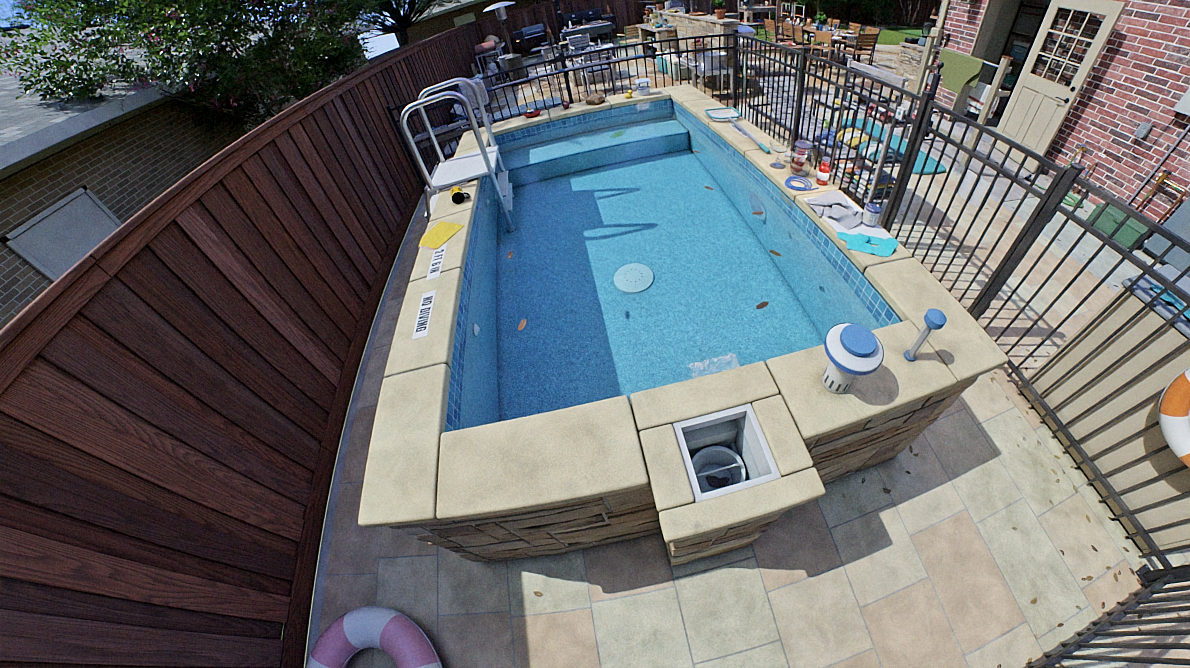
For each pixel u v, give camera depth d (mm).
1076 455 1322
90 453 827
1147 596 801
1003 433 1576
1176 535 828
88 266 886
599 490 1006
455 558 1763
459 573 1708
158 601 901
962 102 4095
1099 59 2130
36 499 630
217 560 1211
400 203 4116
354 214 3118
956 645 1067
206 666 969
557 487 1028
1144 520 965
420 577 1708
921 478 1574
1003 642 1006
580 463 1065
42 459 678
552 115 3201
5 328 616
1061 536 1167
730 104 5307
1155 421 933
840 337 935
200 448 1302
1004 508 1347
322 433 2213
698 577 1546
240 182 1765
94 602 703
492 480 1069
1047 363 1438
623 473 1025
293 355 2115
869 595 1312
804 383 1097
